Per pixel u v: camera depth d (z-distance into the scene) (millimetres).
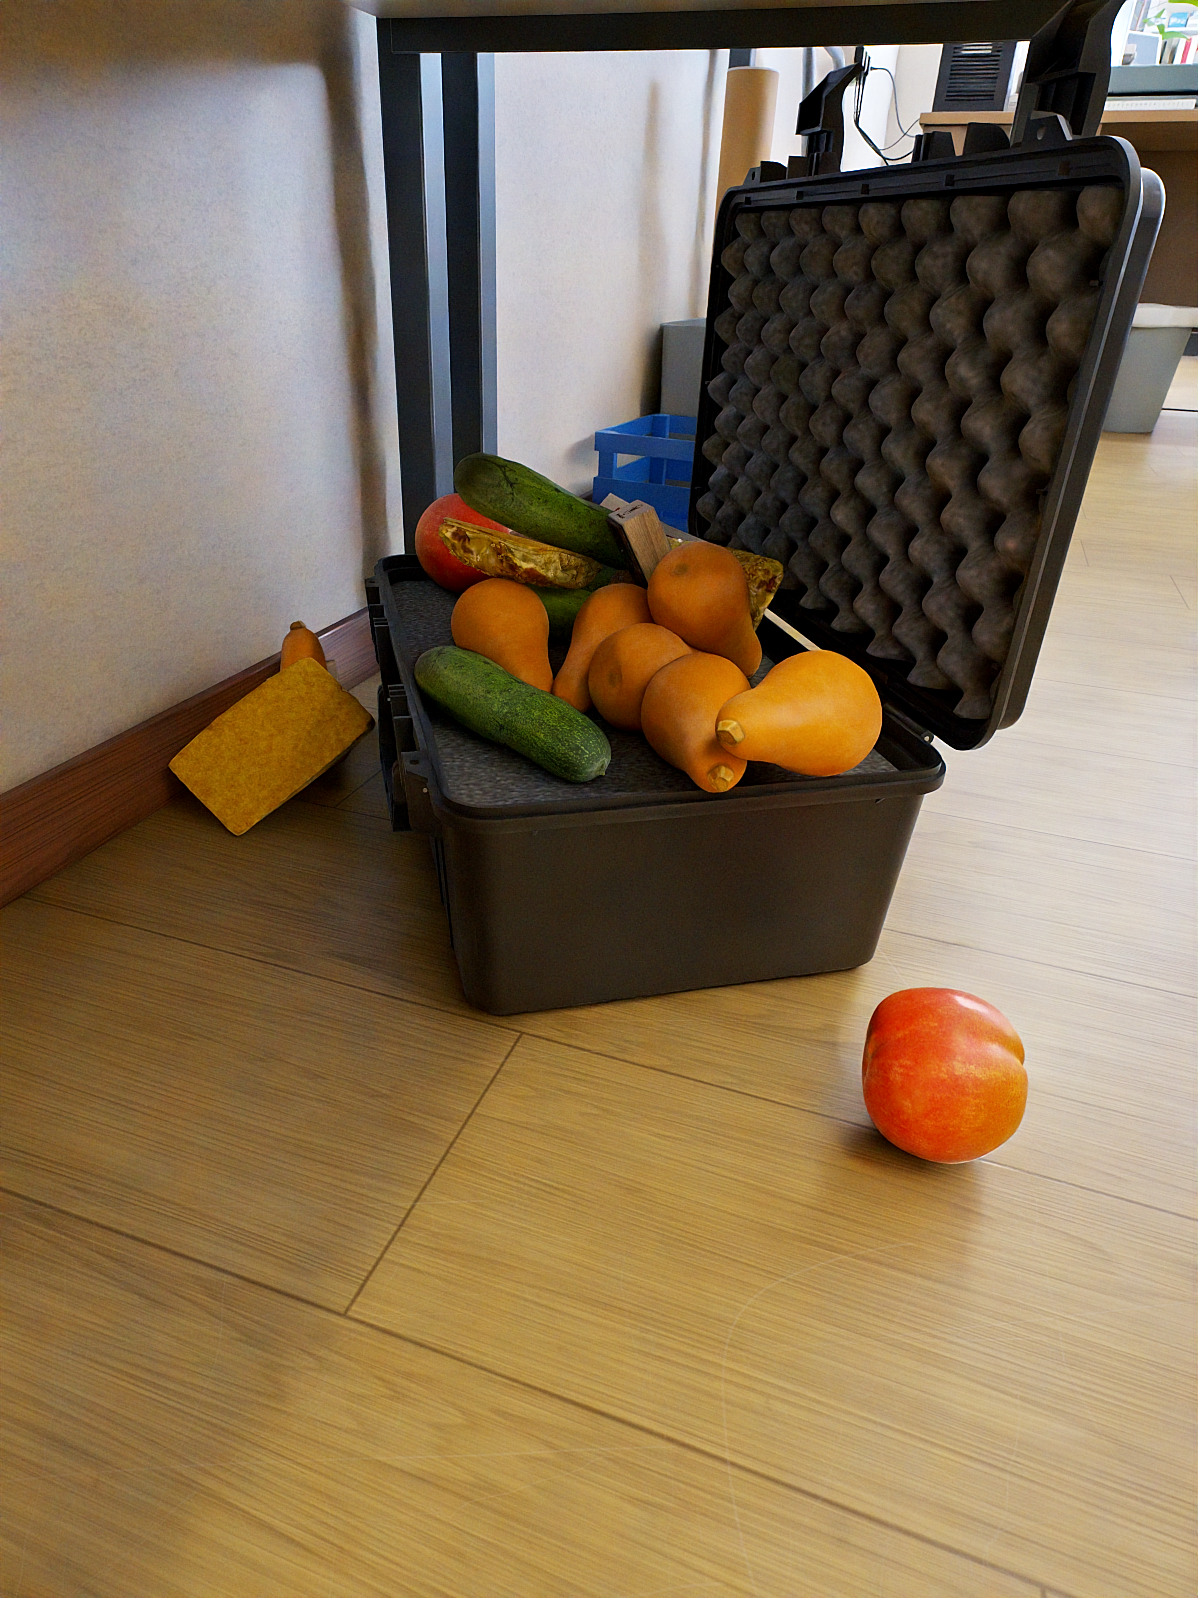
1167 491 2168
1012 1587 350
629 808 521
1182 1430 400
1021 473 537
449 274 1015
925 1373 415
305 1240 458
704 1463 380
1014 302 525
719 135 1919
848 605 724
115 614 730
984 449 561
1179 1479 383
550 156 1256
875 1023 504
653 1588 345
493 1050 571
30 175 606
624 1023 595
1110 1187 503
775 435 799
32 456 642
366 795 832
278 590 904
